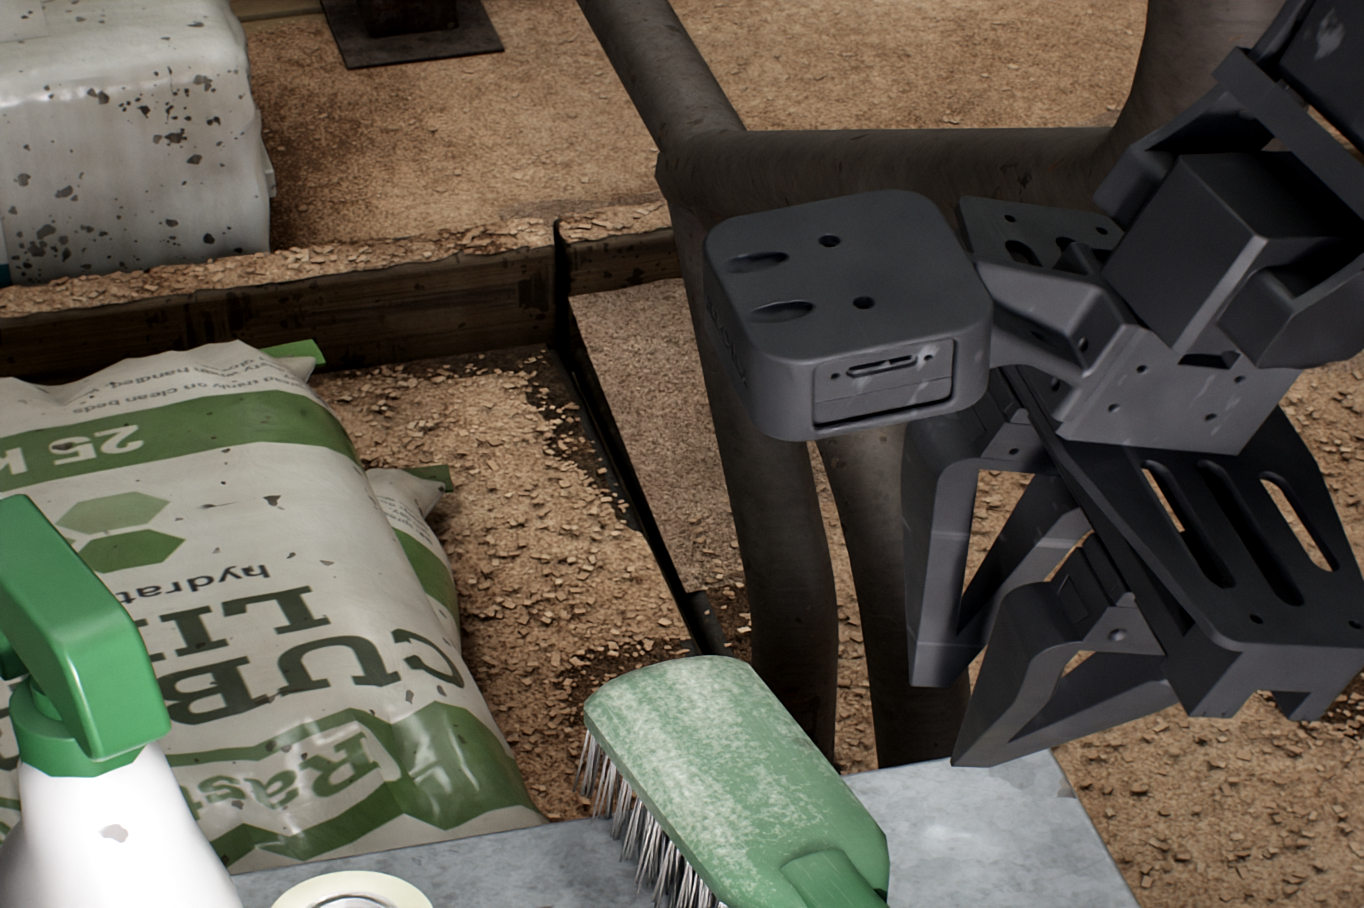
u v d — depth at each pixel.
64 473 1.806
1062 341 0.623
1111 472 0.630
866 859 0.987
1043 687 0.658
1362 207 0.589
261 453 1.827
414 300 2.302
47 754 0.824
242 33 2.303
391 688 1.669
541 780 1.943
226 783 1.611
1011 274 0.608
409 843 1.613
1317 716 0.628
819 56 2.799
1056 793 1.096
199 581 1.723
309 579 1.727
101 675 0.792
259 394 1.883
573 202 2.587
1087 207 1.099
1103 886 1.056
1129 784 1.934
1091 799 1.923
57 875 0.845
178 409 1.863
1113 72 2.772
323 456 1.846
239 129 2.291
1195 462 0.645
